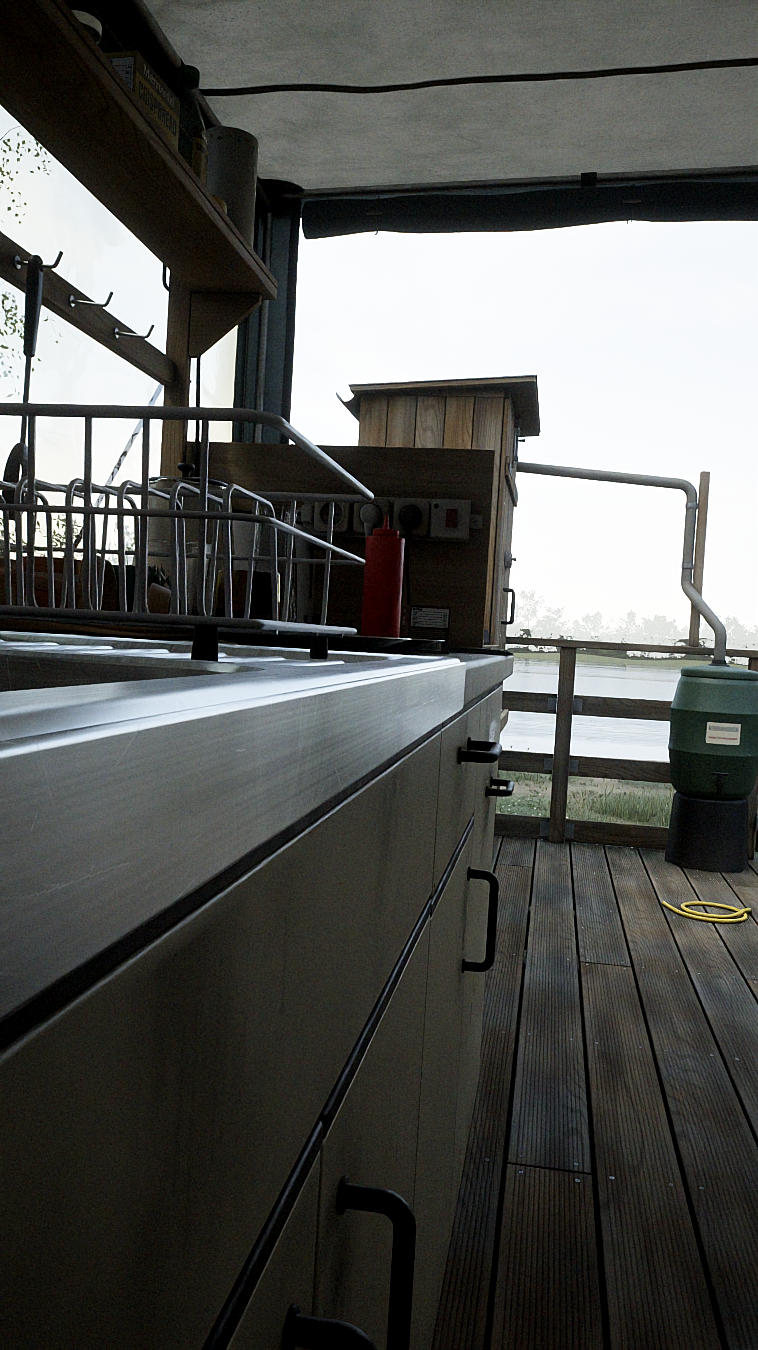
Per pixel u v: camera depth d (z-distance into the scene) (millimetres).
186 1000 262
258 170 2413
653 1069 2203
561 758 4664
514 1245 1527
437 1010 960
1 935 138
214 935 282
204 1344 304
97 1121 212
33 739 145
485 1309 1379
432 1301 1119
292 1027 381
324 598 797
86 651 659
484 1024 2406
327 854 423
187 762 204
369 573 1493
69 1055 197
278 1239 382
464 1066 1418
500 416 3754
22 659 459
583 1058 2240
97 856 166
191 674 446
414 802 694
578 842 4687
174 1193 262
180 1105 263
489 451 1823
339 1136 492
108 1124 218
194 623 519
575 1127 1914
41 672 458
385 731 448
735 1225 1615
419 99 2048
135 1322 241
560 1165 1771
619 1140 1875
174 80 1991
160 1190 252
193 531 1429
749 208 2319
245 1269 341
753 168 2352
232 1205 316
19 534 585
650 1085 2121
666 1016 2526
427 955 840
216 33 1834
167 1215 258
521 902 3563
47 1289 194
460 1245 1521
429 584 1846
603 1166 1778
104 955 209
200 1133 280
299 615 1684
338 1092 480
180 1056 260
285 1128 380
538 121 2125
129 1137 230
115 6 1730
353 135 2219
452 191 2474
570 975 2799
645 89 1997
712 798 4260
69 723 160
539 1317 1367
